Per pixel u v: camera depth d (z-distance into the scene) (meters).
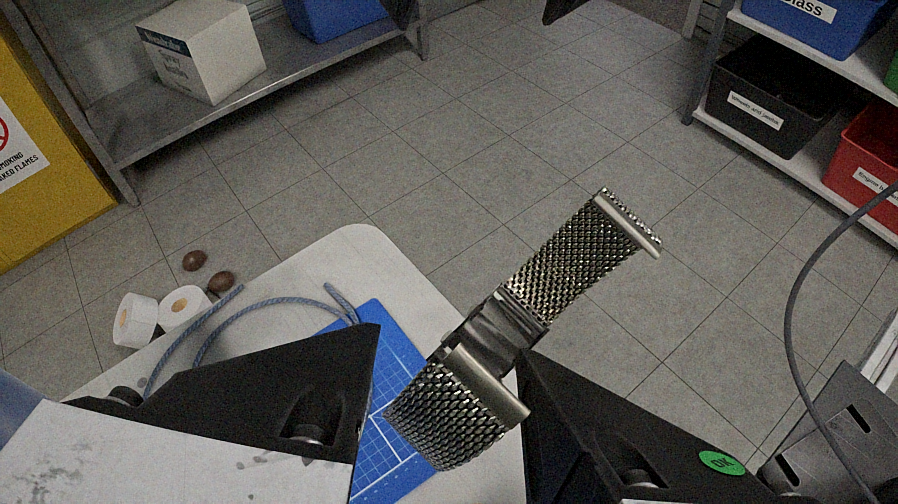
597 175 1.633
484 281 1.404
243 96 1.694
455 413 0.102
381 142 1.794
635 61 2.042
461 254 1.466
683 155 1.674
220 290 1.400
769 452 1.063
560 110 1.853
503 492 0.387
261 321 0.497
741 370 1.192
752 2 1.343
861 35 1.156
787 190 1.553
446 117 1.861
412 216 1.567
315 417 0.079
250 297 0.516
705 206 1.527
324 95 2.002
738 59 1.668
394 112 1.899
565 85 1.951
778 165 1.541
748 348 1.226
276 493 0.055
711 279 1.362
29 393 0.334
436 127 1.828
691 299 1.327
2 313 1.428
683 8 2.337
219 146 1.848
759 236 1.443
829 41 1.219
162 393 0.070
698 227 1.477
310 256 0.544
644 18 2.275
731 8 1.401
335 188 1.664
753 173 1.607
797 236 1.435
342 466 0.060
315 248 0.551
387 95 1.971
